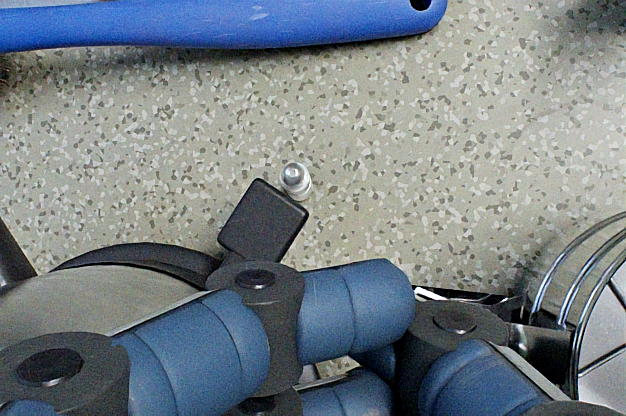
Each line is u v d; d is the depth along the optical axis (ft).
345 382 0.348
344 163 0.817
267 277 0.301
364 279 0.315
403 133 0.804
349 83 0.818
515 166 0.779
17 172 0.901
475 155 0.788
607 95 0.761
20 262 0.691
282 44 0.789
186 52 0.859
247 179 0.840
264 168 0.836
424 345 0.314
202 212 0.851
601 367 0.724
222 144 0.848
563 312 0.559
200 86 0.855
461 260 0.788
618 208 0.757
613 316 0.723
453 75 0.795
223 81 0.849
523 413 0.253
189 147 0.856
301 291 0.293
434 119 0.798
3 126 0.907
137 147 0.869
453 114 0.794
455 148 0.792
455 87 0.794
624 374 0.719
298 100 0.830
